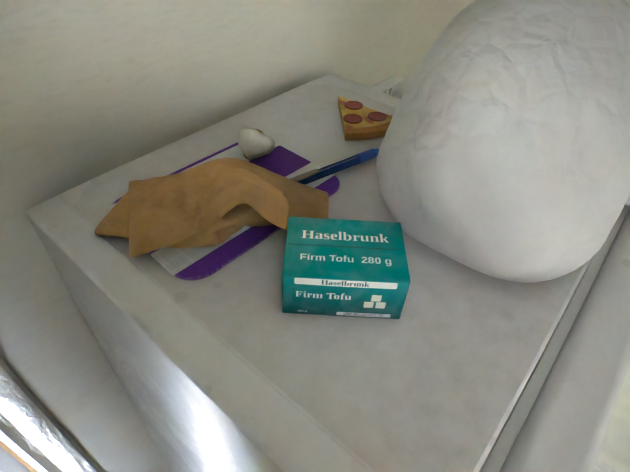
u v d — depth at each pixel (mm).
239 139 528
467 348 355
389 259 358
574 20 308
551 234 333
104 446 876
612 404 329
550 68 302
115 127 559
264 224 438
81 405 764
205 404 343
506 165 322
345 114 631
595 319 386
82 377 732
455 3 1127
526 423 321
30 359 630
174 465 869
